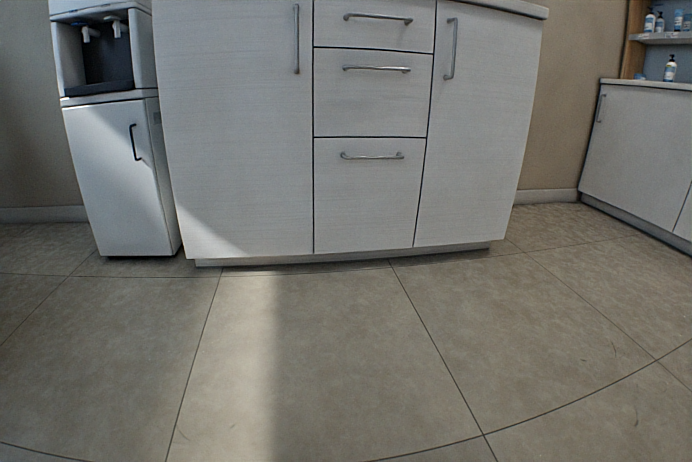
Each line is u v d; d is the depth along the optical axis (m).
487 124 0.825
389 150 0.823
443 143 0.833
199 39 0.656
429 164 0.853
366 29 0.693
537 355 0.599
